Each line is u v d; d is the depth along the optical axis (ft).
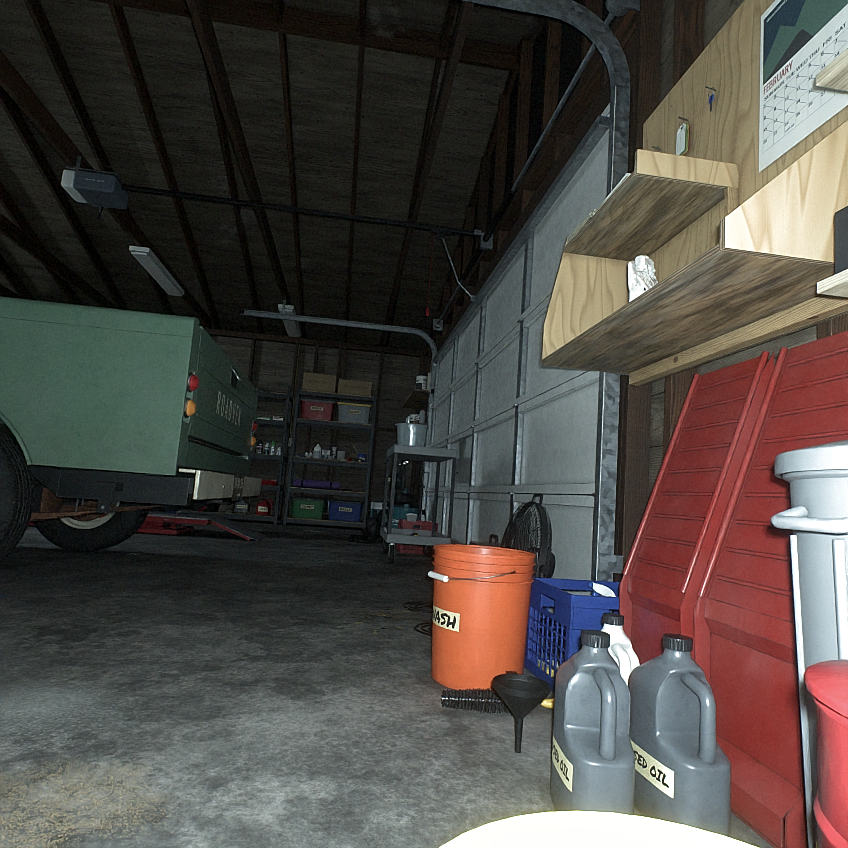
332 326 27.662
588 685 3.237
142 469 7.530
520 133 13.614
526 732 4.369
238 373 11.101
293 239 22.191
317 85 16.340
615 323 4.888
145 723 4.021
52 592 8.019
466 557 5.283
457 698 4.678
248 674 5.211
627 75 7.370
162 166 18.560
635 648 4.841
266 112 17.186
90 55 15.764
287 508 25.186
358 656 6.039
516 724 4.023
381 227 21.433
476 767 3.736
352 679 5.290
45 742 3.633
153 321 7.748
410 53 14.738
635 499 6.787
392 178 19.303
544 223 10.595
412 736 4.140
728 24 5.468
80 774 3.282
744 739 3.554
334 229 21.615
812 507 2.321
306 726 4.175
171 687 4.745
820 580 2.262
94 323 7.647
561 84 11.498
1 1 14.553
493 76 15.917
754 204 3.426
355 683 5.186
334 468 27.120
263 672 5.297
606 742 3.002
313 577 11.116
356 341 28.833
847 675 1.435
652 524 4.983
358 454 26.943
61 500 10.242
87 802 3.011
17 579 8.745
